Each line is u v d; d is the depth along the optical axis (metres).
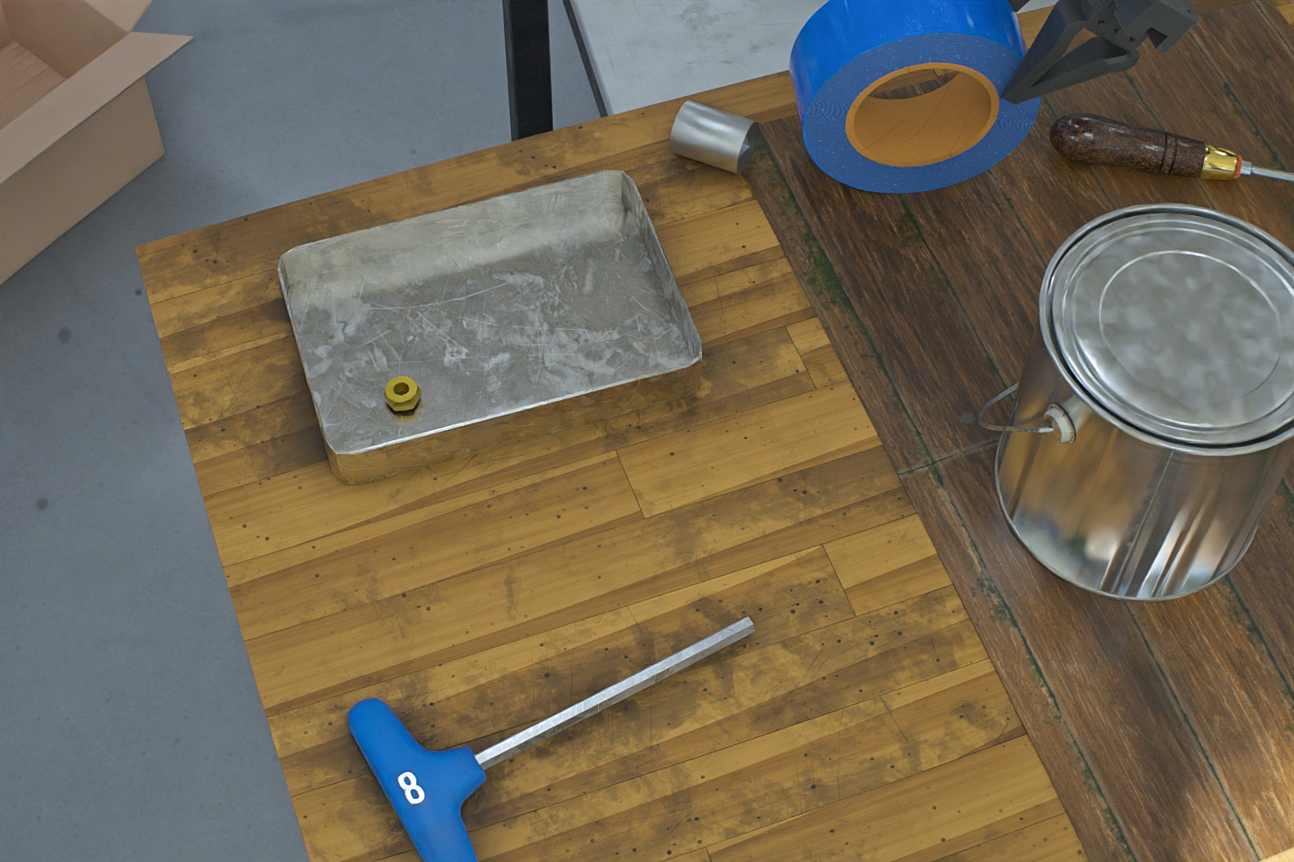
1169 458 0.871
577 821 0.915
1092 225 0.928
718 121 1.107
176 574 1.958
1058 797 0.923
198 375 1.048
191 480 2.018
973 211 1.115
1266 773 0.929
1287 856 0.906
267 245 1.096
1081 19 0.984
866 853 0.908
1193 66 1.182
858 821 0.916
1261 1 1.216
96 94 1.963
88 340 2.113
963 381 1.051
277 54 2.345
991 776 0.929
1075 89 1.169
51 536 1.979
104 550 1.971
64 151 2.108
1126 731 0.942
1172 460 0.872
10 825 1.807
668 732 0.940
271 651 0.960
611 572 0.987
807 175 1.127
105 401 2.070
